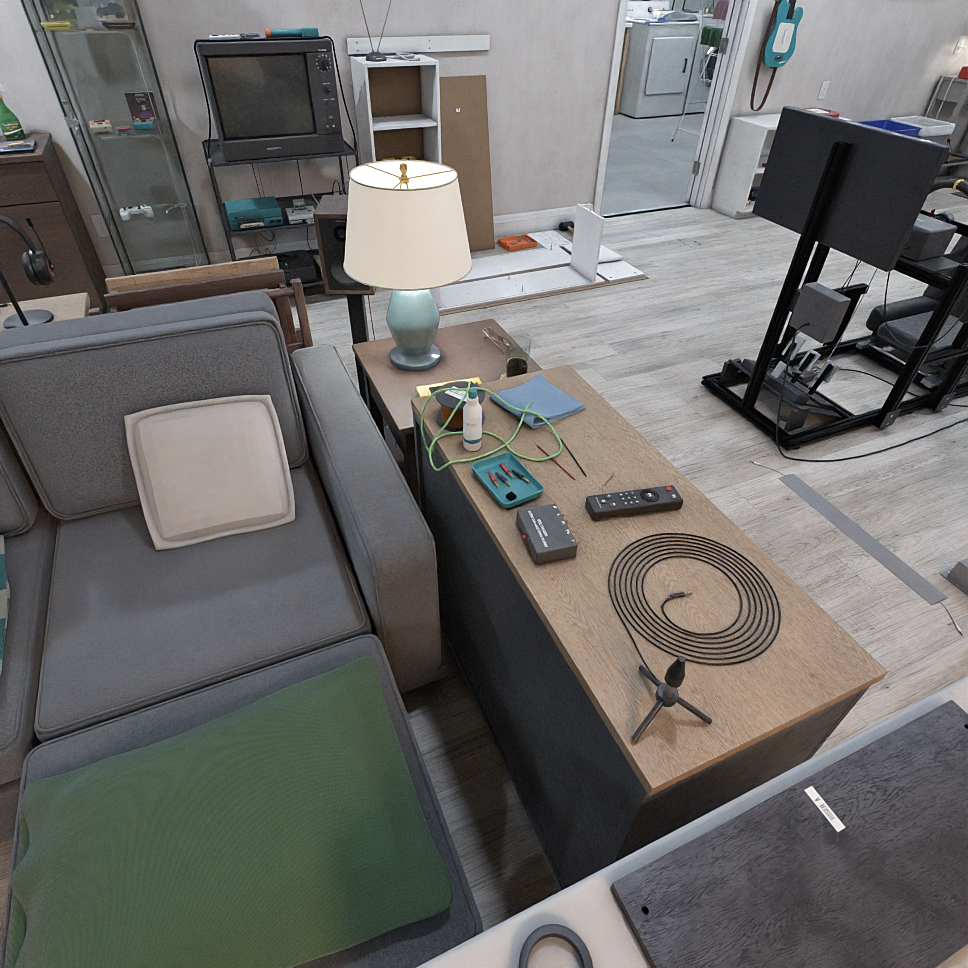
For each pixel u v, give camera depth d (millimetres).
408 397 1663
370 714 1086
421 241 1454
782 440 2470
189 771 945
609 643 885
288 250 3717
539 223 4287
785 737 870
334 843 889
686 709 810
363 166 1539
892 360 2927
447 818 1401
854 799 722
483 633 1322
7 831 1231
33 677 1225
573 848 1116
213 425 1439
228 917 817
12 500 1423
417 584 1278
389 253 1462
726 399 2688
